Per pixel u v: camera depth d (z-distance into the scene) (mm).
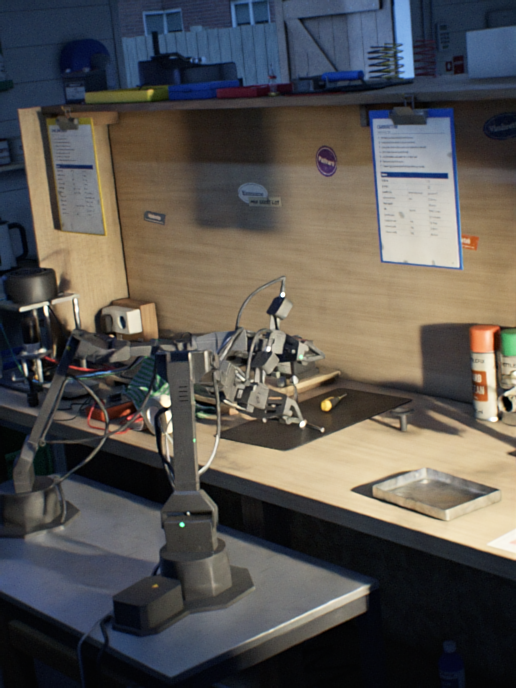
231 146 3505
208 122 3557
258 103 3062
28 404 3402
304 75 7773
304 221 3348
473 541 2262
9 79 5611
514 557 2181
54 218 3852
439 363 3095
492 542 2248
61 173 3745
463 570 3184
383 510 2442
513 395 2529
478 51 2925
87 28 5822
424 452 2740
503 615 3116
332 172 3231
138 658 2242
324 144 3232
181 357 2462
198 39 11093
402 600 3376
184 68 3683
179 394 2444
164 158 3743
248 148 3454
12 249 5422
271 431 2979
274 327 2927
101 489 3105
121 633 2342
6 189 5656
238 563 2593
